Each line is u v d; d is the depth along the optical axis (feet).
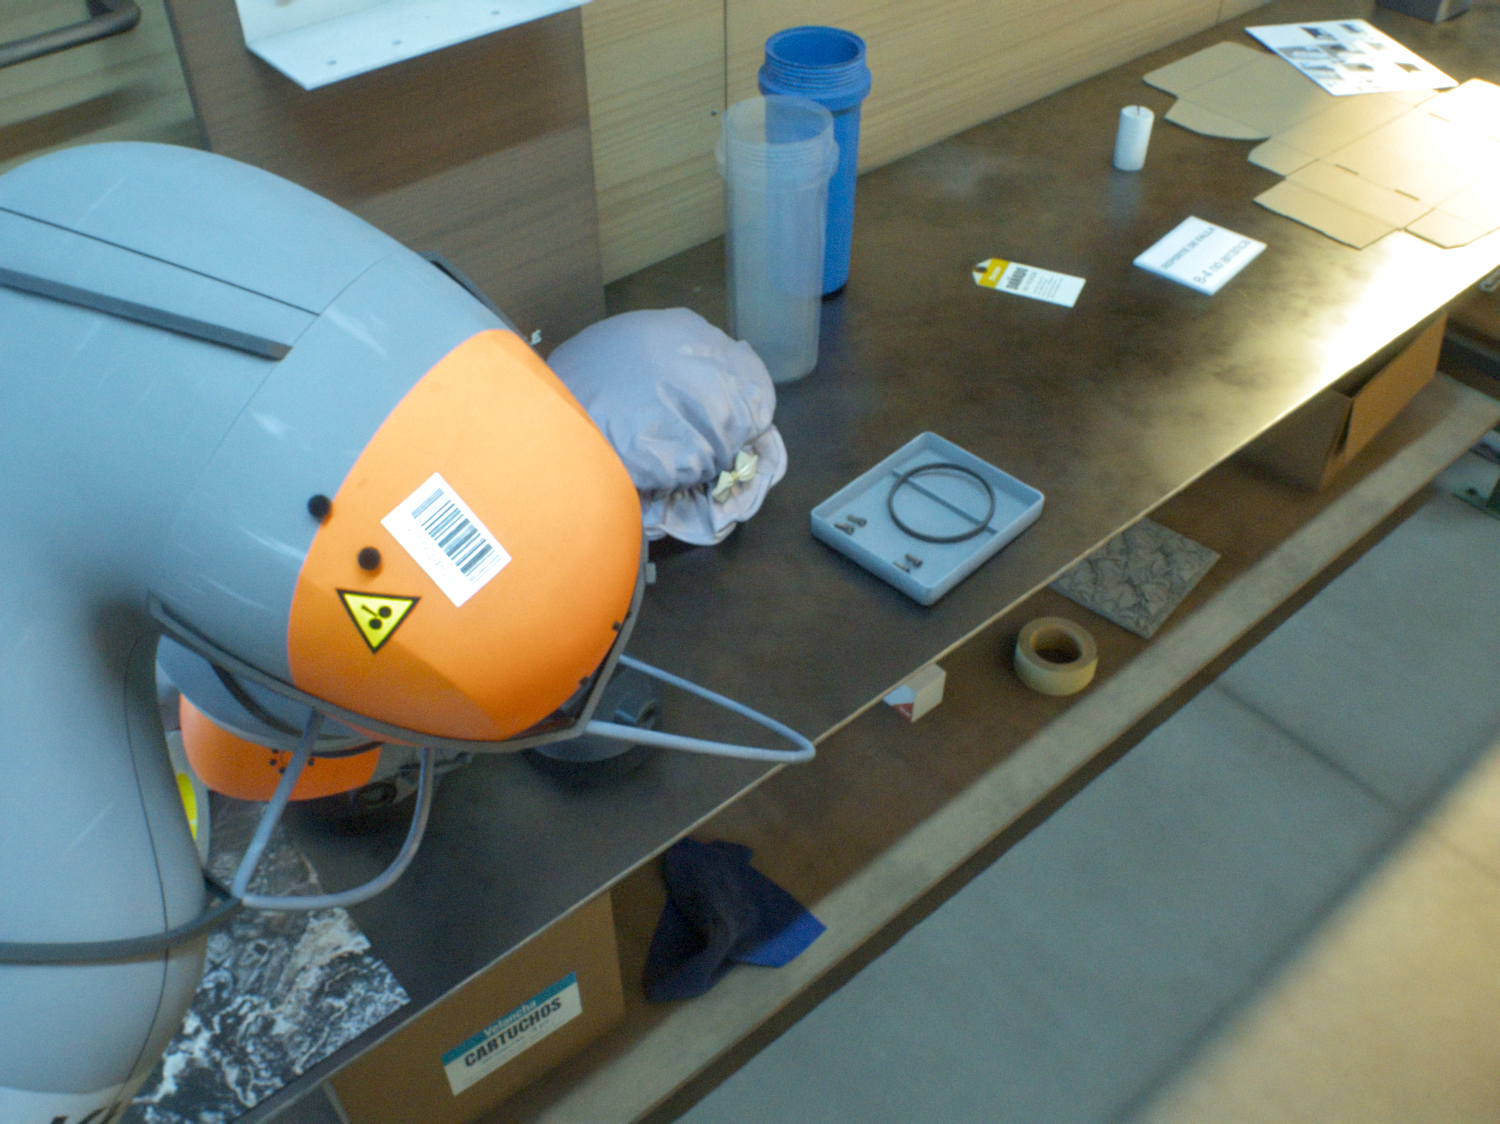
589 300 4.366
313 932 3.048
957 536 3.960
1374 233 5.316
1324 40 6.708
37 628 1.176
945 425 4.415
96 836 1.223
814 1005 5.937
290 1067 2.814
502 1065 4.740
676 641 3.714
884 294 4.983
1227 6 6.899
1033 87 6.176
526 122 3.836
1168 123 6.025
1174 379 4.606
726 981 5.246
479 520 1.172
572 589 1.244
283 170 3.421
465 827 3.266
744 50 4.908
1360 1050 5.770
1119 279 5.067
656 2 4.535
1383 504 7.306
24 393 1.120
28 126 3.427
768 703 3.554
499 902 3.115
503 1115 4.851
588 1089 4.925
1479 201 5.518
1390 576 7.915
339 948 3.019
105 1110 1.274
